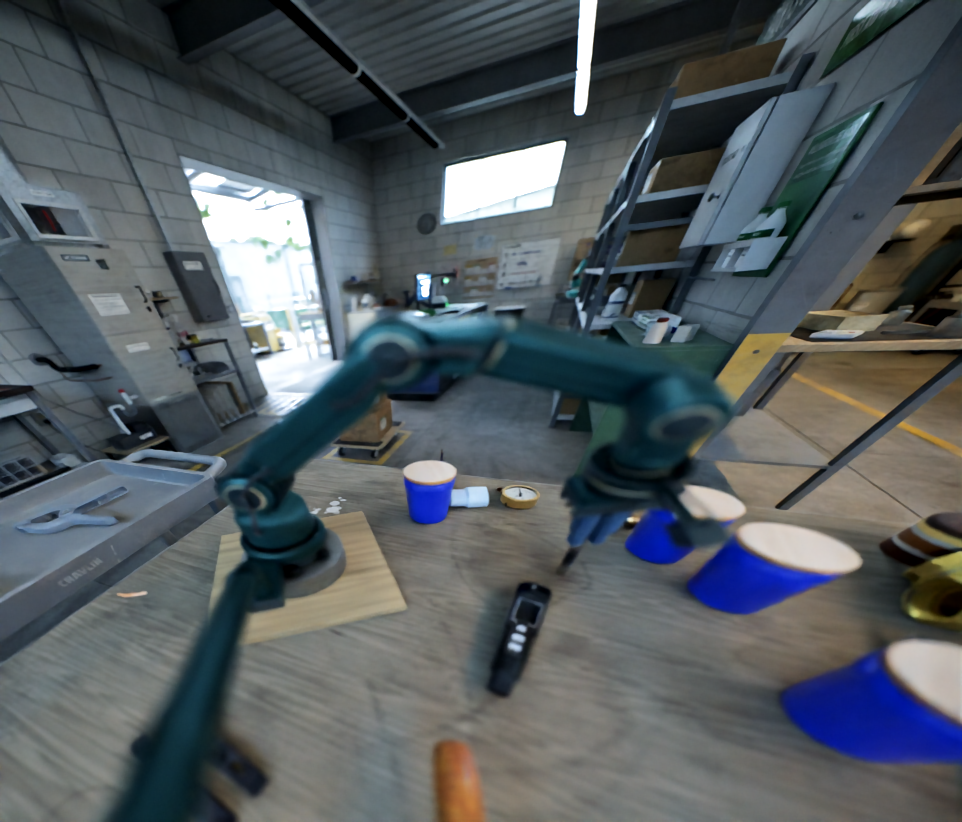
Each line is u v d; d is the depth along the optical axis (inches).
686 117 59.07
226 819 10.85
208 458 33.92
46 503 32.32
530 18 111.32
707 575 15.63
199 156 112.99
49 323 84.36
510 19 110.88
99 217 93.65
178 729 4.64
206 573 21.19
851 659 13.56
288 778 11.79
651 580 17.77
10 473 80.94
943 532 15.90
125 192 97.45
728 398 7.56
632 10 112.83
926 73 29.35
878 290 154.18
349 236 198.61
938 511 57.91
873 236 54.76
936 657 9.31
